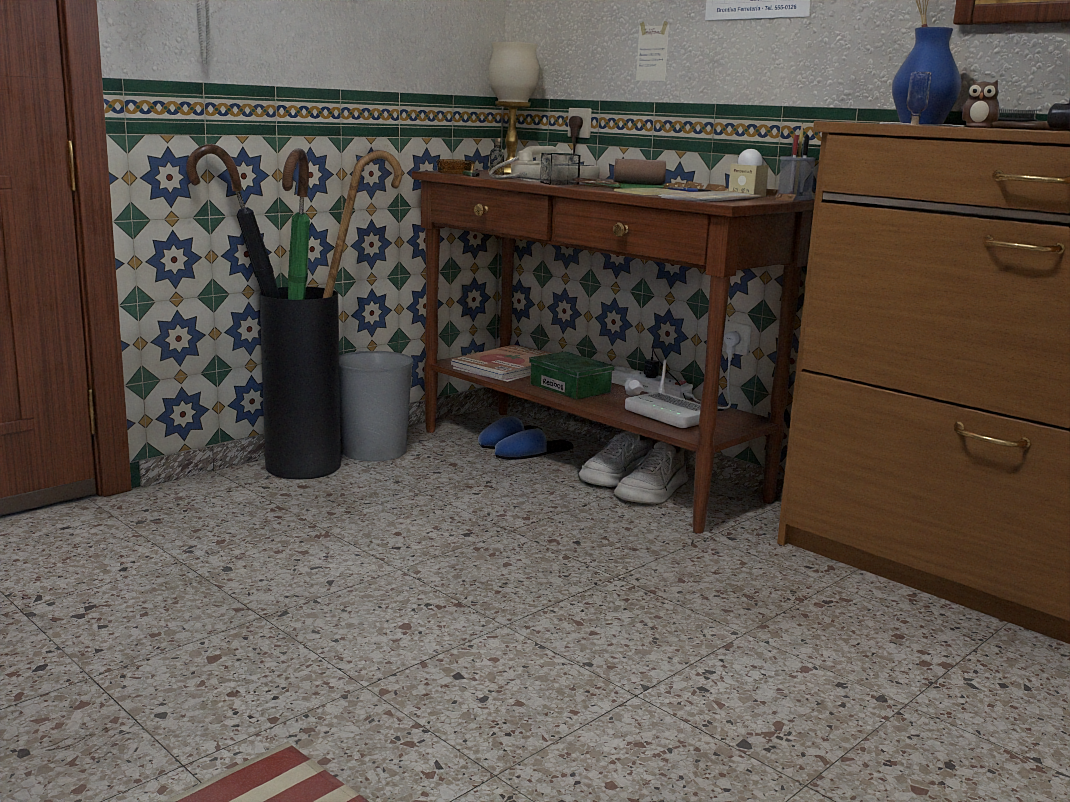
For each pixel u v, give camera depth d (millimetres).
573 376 2751
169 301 2574
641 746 1633
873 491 2216
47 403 2419
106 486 2545
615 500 2664
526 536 2417
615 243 2480
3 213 2254
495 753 1601
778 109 2543
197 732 1624
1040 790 1564
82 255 2397
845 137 2127
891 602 2158
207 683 1760
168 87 2455
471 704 1729
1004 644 2001
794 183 2545
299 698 1727
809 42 2456
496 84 2938
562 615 2046
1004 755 1647
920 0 2256
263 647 1882
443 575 2199
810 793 1535
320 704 1712
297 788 1486
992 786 1569
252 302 2740
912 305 2086
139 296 2517
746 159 2460
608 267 3017
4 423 2353
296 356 2628
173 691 1732
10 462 2388
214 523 2420
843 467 2257
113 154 2398
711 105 2677
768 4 2509
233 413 2772
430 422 3140
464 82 3084
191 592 2080
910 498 2158
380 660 1854
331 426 2732
